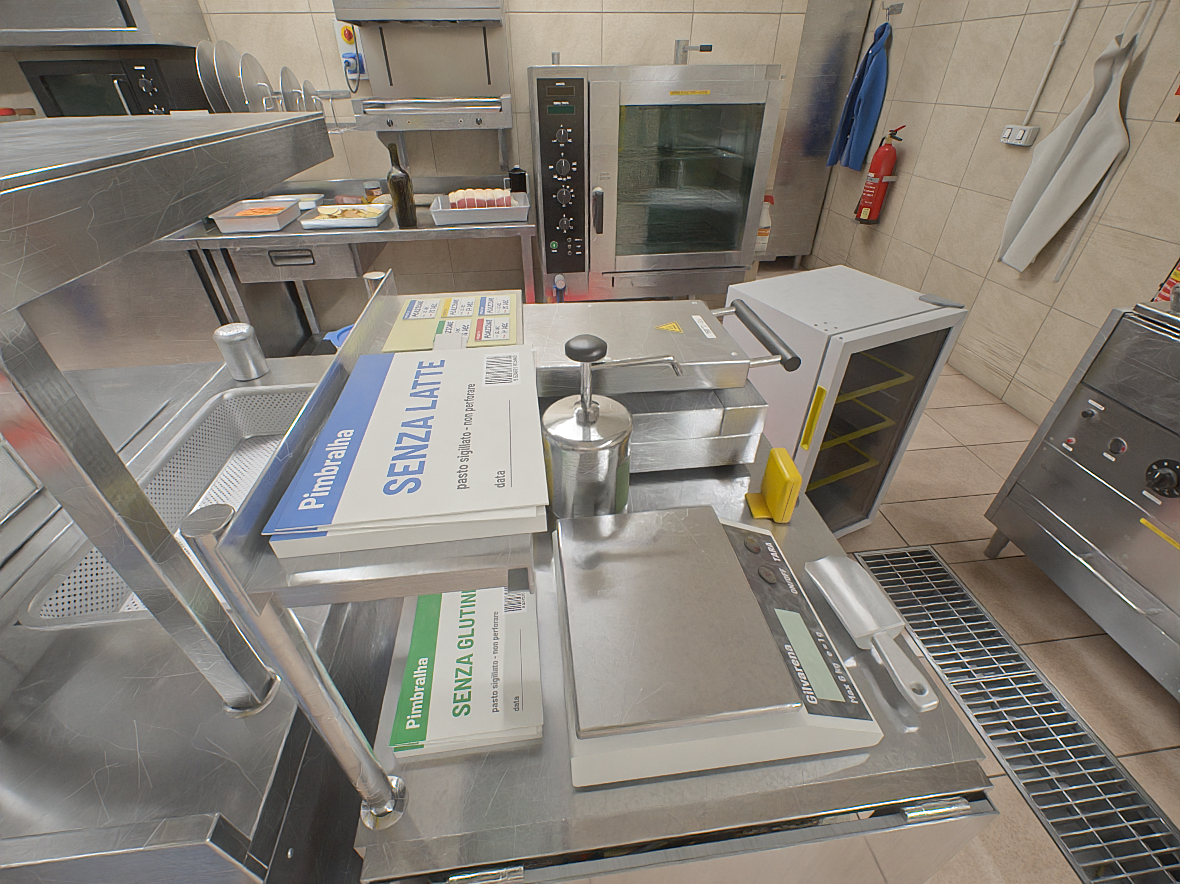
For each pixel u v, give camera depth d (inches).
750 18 89.78
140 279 79.31
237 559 9.29
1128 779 47.85
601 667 17.40
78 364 85.91
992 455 88.41
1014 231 95.01
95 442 12.91
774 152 103.06
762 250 105.34
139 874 14.71
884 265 134.10
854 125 135.93
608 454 23.20
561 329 30.96
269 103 84.65
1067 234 87.84
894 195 128.50
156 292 80.71
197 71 81.85
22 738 18.38
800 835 17.07
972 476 83.89
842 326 51.85
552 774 18.08
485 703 19.52
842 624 22.90
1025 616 62.31
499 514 10.25
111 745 18.19
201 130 19.00
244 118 24.18
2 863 13.56
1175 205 72.71
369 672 27.05
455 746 18.62
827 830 17.18
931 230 117.58
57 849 13.82
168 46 75.77
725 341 30.01
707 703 16.37
